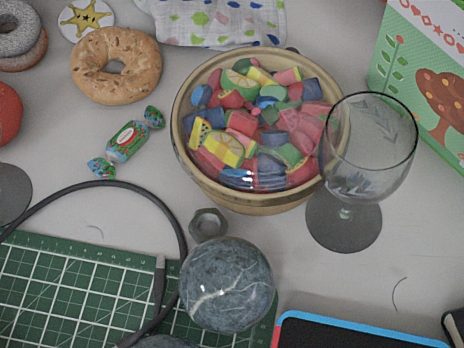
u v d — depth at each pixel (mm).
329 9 751
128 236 640
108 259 627
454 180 661
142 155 677
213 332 566
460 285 616
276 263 627
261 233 640
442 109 623
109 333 598
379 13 748
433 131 655
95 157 676
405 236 637
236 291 540
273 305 607
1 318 605
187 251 633
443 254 629
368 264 626
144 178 666
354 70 716
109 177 662
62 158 676
